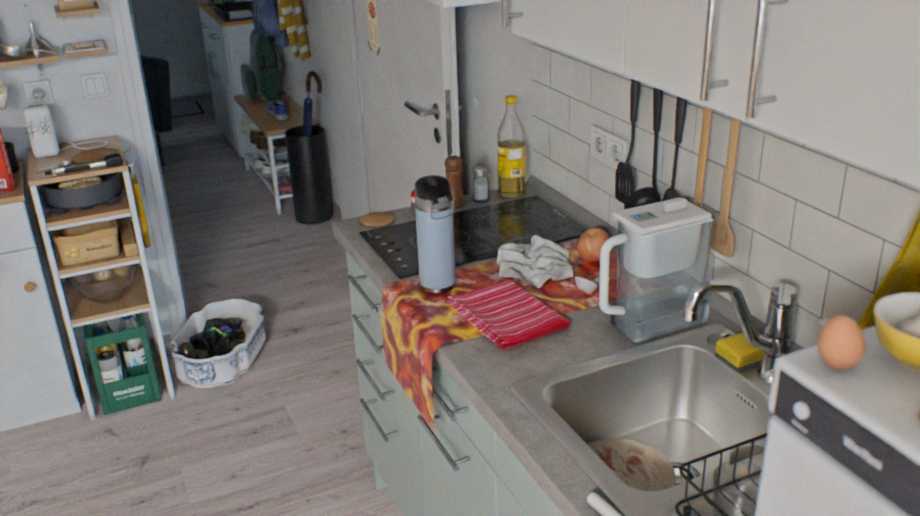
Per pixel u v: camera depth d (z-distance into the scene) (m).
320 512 2.650
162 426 3.061
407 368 1.911
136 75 3.084
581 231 2.225
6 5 2.840
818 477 0.865
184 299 3.527
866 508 0.814
